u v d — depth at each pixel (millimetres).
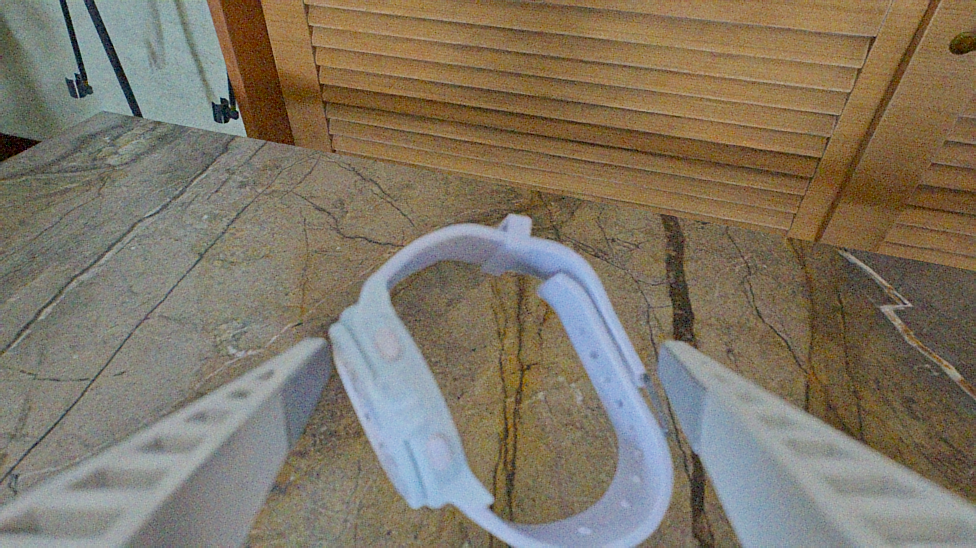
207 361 400
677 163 726
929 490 69
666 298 453
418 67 751
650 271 478
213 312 436
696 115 676
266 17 764
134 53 1724
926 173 617
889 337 424
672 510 322
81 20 1705
